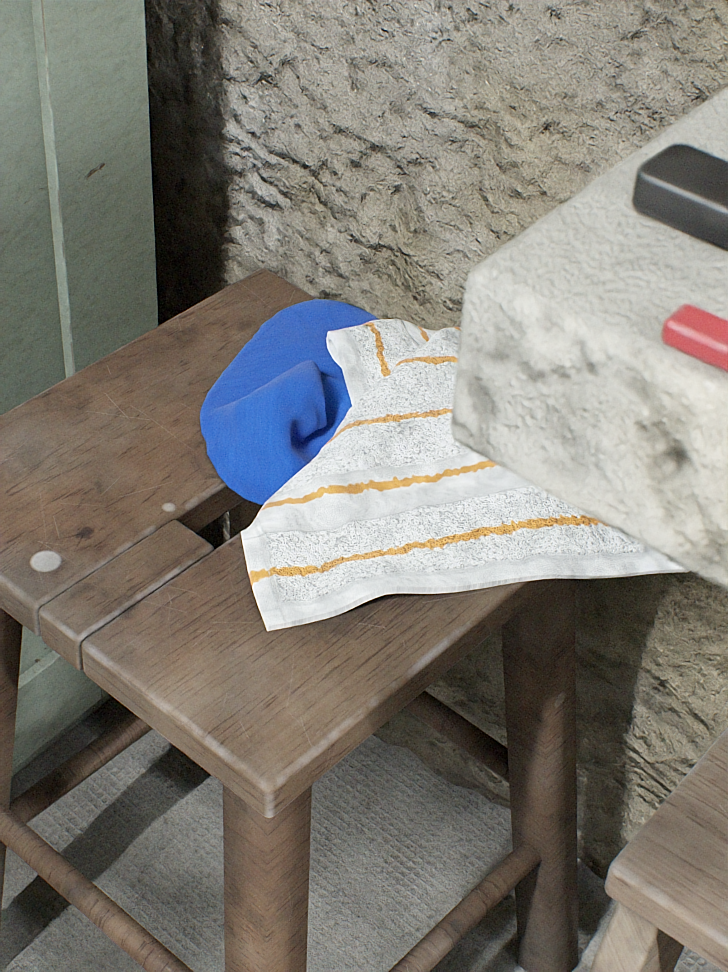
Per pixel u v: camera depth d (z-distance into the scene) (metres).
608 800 1.197
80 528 0.839
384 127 0.996
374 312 1.082
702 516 0.418
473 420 0.455
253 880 0.817
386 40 0.963
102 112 0.953
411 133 0.987
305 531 0.827
